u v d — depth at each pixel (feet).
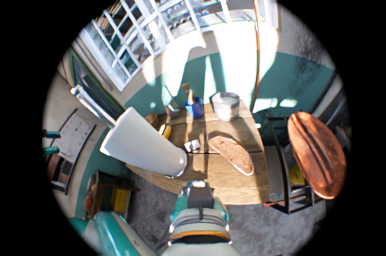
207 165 0.779
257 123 1.671
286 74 0.505
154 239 1.279
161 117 1.803
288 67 0.400
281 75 0.571
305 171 0.285
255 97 1.065
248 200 0.435
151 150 0.447
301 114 0.585
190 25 2.270
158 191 3.022
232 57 0.683
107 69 0.724
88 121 1.705
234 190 0.541
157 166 0.526
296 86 0.530
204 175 0.726
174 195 2.736
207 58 0.775
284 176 0.522
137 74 0.995
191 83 1.178
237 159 0.665
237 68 0.804
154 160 0.478
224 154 0.744
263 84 0.858
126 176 3.878
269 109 1.216
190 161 0.873
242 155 0.670
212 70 0.928
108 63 0.586
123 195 2.612
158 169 0.556
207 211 0.178
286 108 0.994
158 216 2.165
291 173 1.345
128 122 0.303
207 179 0.691
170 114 1.295
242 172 0.598
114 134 0.236
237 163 0.645
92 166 1.725
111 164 3.004
